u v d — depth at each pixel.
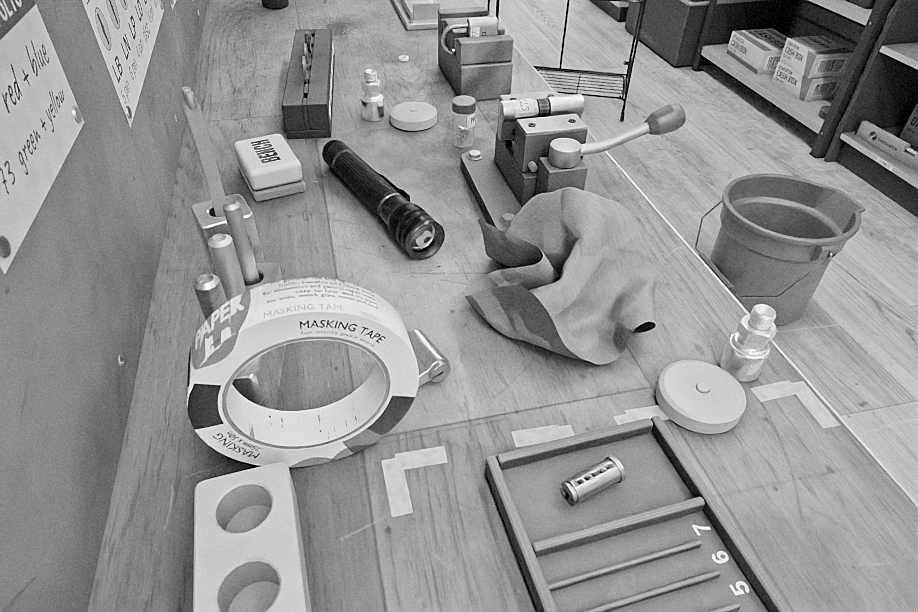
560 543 0.298
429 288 0.461
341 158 0.557
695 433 0.365
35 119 0.303
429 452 0.350
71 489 0.286
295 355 0.407
